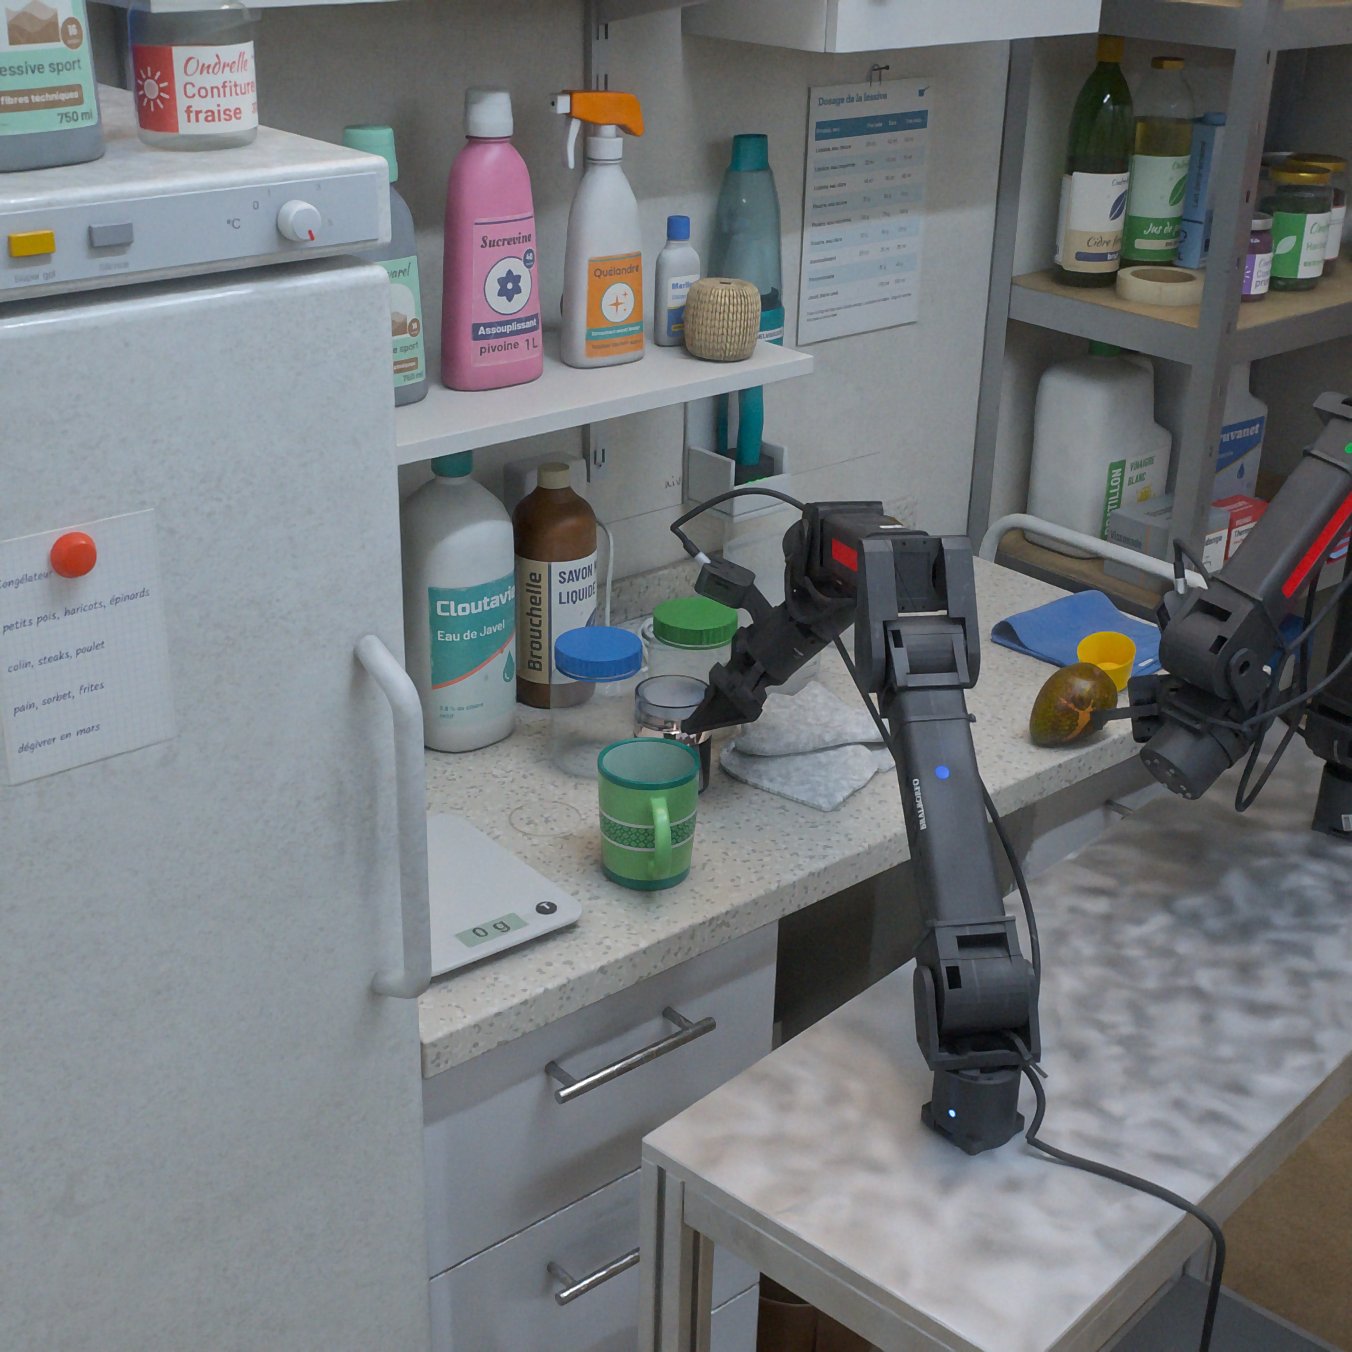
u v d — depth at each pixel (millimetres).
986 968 1320
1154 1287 1287
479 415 1713
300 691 1214
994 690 2056
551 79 1912
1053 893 1665
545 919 1577
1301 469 1580
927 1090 1403
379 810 1290
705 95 2049
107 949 1183
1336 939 1607
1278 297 2392
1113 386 2449
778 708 1925
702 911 1628
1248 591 1547
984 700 2032
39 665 1088
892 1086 1407
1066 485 2515
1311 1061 1447
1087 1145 1349
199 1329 1338
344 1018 1332
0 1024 1150
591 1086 1558
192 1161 1284
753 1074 1416
